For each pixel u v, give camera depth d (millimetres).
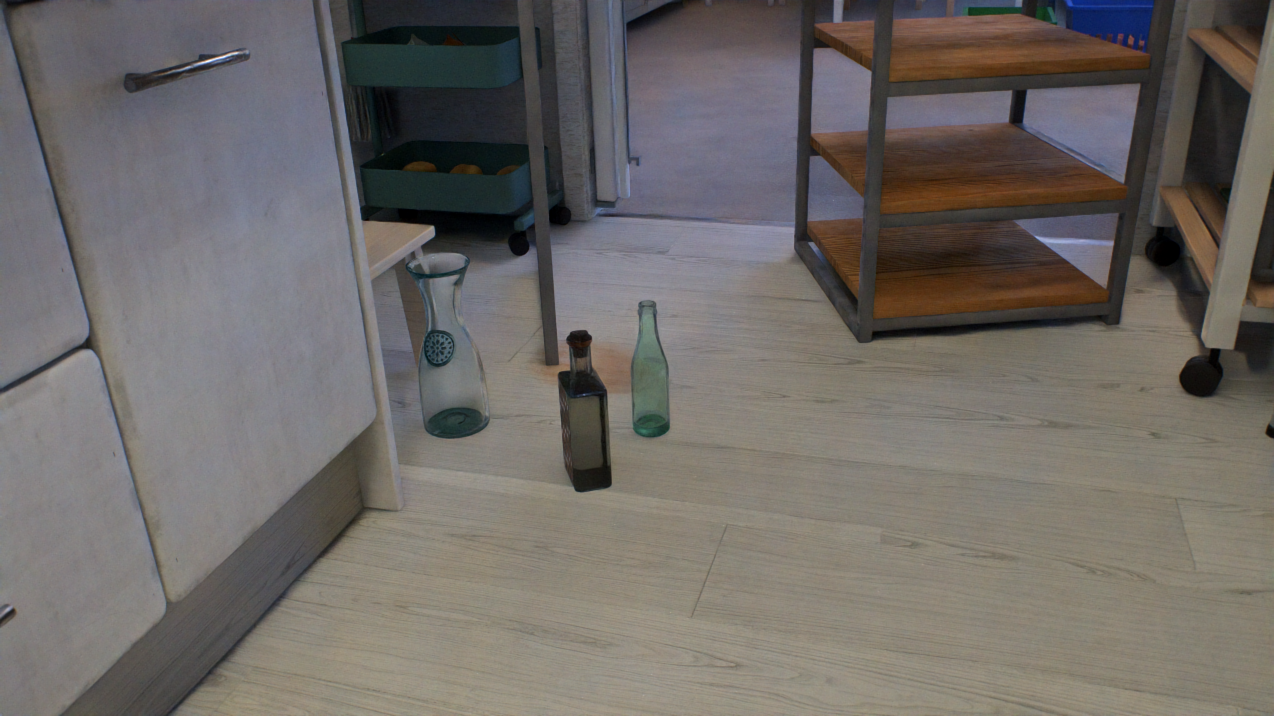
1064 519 1356
